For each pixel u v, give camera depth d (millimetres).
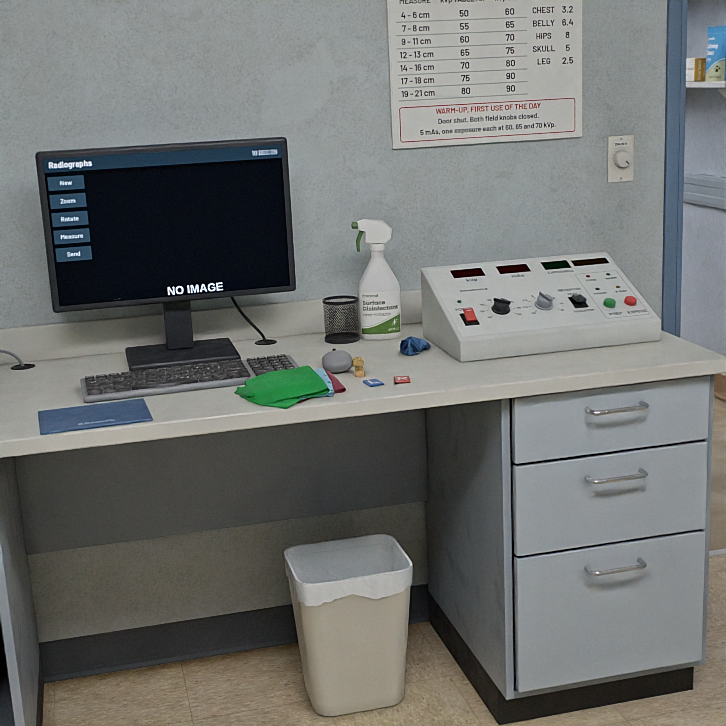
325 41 2604
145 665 2833
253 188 2485
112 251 2443
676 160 2867
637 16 2769
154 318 2632
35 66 2468
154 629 2826
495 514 2382
